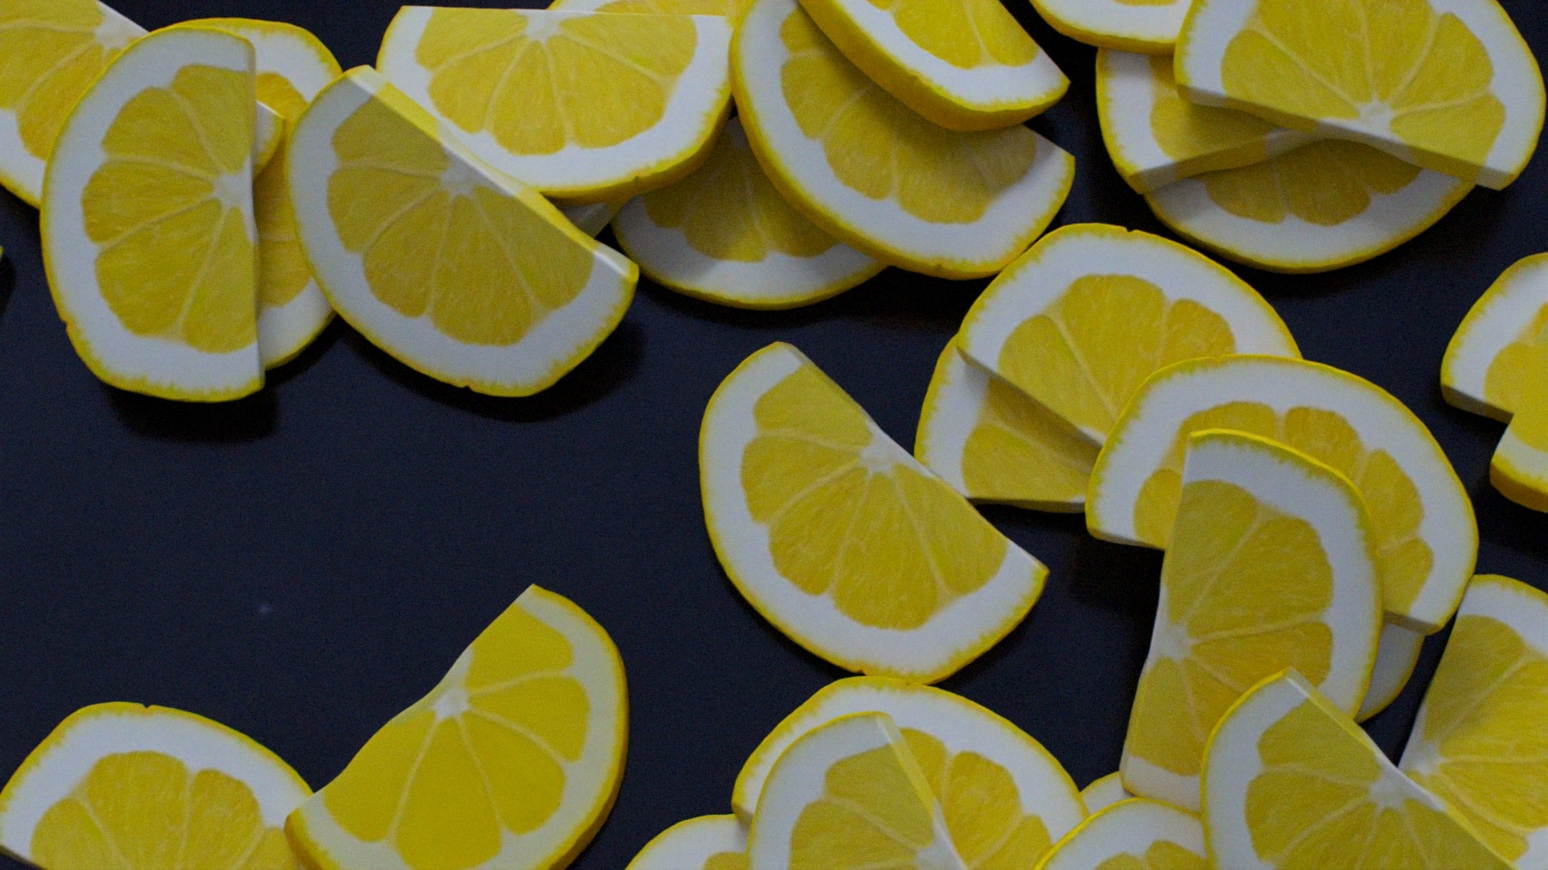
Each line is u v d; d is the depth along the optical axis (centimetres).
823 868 52.8
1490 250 57.5
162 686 55.5
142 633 55.7
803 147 55.4
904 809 52.6
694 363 57.0
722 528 55.5
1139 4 56.7
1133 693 55.5
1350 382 53.6
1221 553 52.9
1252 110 55.9
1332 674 52.9
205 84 55.4
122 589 55.9
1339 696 53.0
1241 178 57.0
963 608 54.8
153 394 55.3
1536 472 54.8
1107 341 55.1
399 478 56.4
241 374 55.5
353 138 55.3
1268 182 56.9
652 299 57.2
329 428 56.6
